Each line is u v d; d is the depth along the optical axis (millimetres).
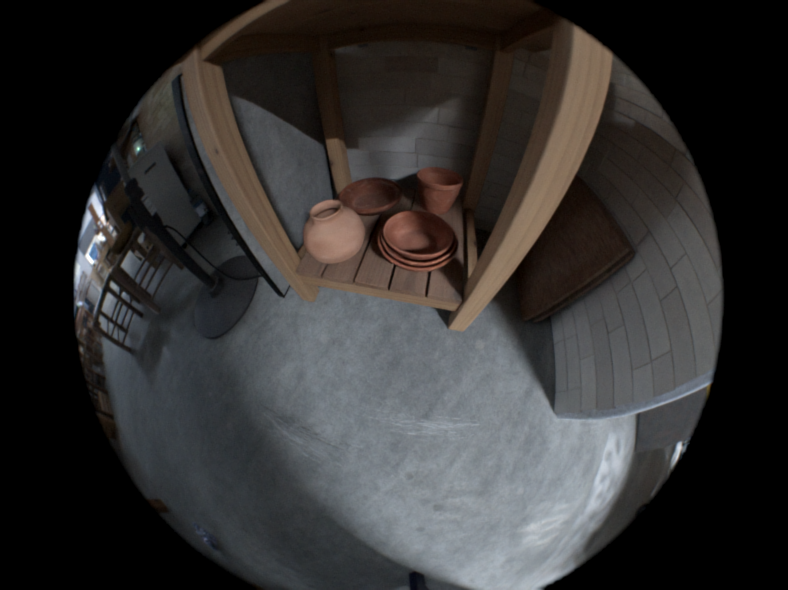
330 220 352
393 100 389
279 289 559
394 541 229
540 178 146
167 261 751
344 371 486
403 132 485
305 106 334
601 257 278
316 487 315
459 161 536
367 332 543
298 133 376
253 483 282
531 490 280
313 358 501
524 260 606
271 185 378
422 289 421
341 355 508
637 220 184
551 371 467
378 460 370
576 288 356
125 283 270
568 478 266
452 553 187
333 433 401
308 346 518
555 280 435
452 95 343
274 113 256
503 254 259
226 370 457
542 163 132
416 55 242
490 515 258
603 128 187
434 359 504
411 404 445
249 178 235
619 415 178
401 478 345
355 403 445
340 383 469
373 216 548
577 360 377
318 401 442
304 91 289
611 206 268
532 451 350
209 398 397
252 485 277
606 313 300
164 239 274
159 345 452
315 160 521
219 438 335
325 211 420
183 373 419
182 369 426
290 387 455
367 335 538
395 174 634
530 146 143
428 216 449
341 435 400
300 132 382
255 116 214
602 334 304
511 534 195
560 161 120
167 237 283
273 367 480
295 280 478
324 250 373
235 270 618
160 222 240
